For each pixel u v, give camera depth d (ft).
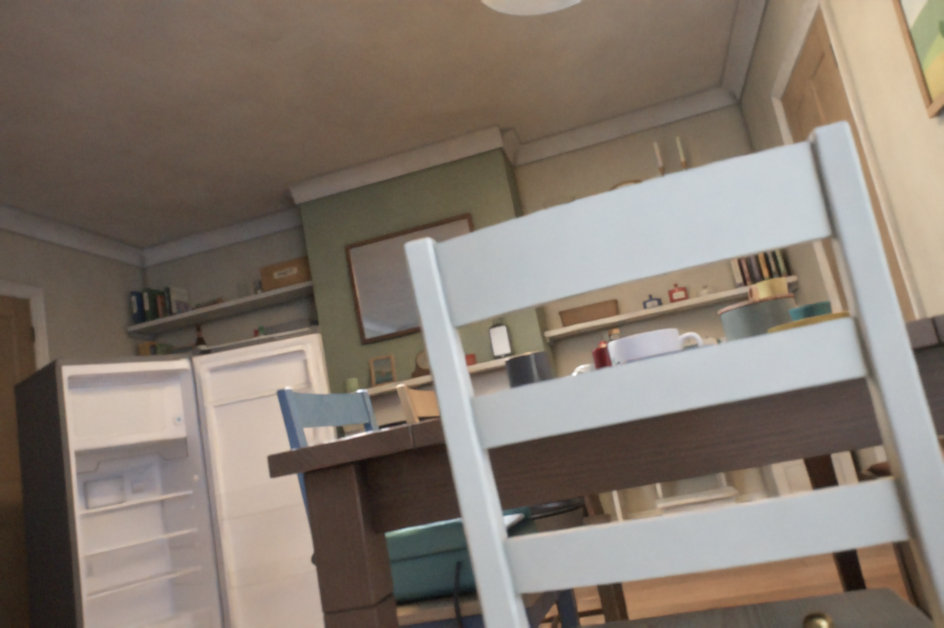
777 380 1.835
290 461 2.730
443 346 2.045
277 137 12.312
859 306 1.797
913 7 6.198
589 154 14.509
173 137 11.661
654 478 2.613
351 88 11.209
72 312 14.192
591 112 13.786
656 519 1.892
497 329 12.749
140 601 9.971
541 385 1.975
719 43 12.175
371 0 9.228
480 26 10.258
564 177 14.566
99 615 9.582
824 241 10.514
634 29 11.178
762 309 4.615
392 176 14.101
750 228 1.850
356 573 2.708
